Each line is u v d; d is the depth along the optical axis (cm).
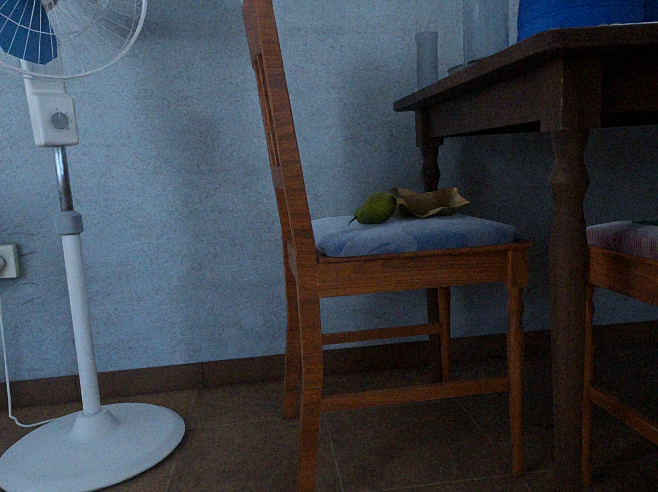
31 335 147.4
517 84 88.6
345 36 145.8
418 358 160.9
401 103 133.8
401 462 111.6
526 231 159.5
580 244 76.4
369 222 106.6
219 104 144.5
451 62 150.1
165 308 150.5
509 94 91.6
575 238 76.3
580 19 81.1
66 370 149.7
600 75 72.9
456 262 97.0
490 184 156.2
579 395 80.2
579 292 77.4
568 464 82.0
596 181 159.8
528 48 70.3
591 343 96.2
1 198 141.7
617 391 138.6
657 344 169.1
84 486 107.2
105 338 149.7
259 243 150.9
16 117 139.4
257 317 153.8
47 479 108.5
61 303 147.1
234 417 135.5
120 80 140.9
